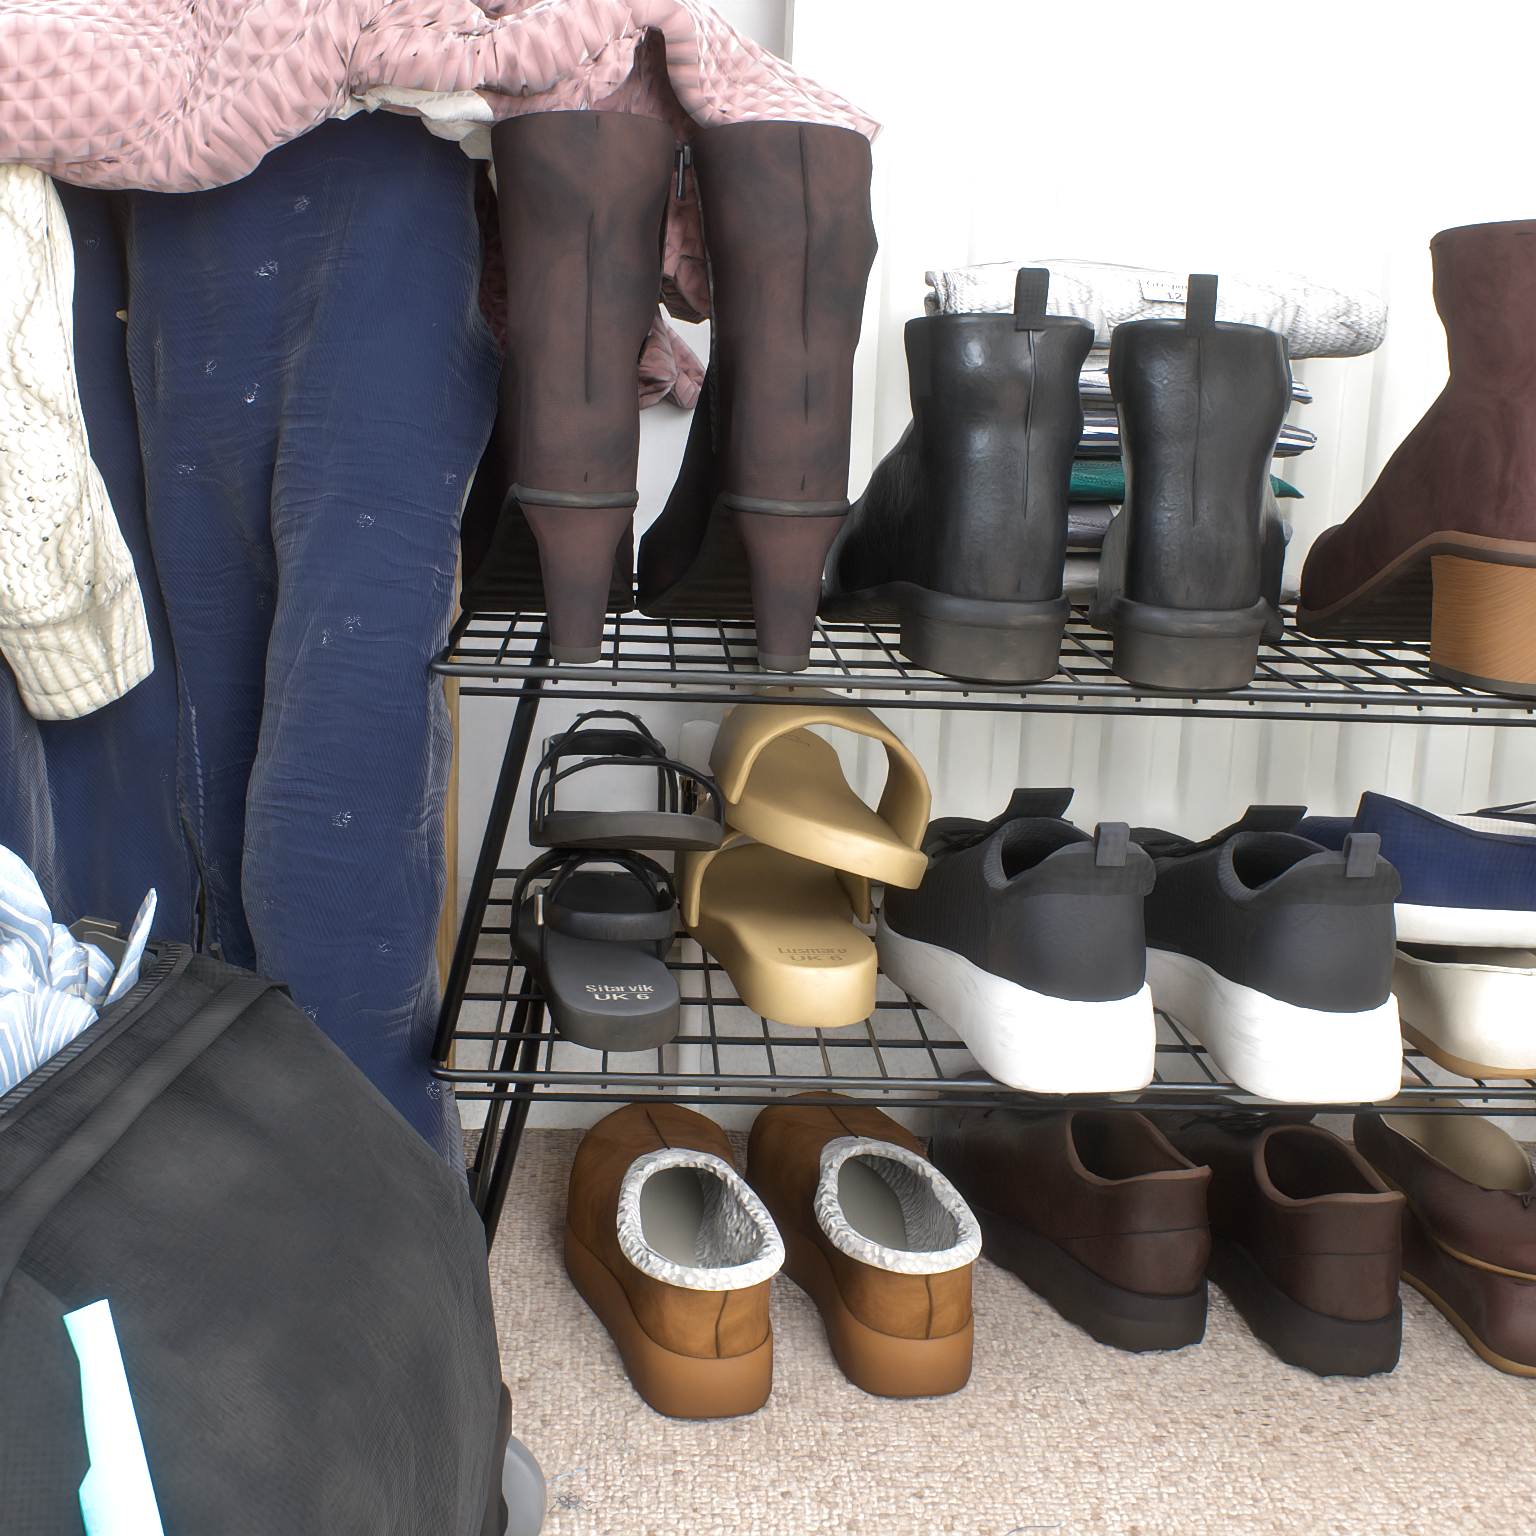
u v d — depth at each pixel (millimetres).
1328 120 1234
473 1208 876
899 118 1220
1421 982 996
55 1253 643
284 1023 860
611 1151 1198
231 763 998
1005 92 1220
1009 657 893
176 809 1002
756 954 1017
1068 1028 915
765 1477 1004
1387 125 1244
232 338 938
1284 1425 1072
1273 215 1244
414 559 918
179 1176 719
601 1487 989
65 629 919
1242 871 1088
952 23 1217
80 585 916
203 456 966
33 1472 589
